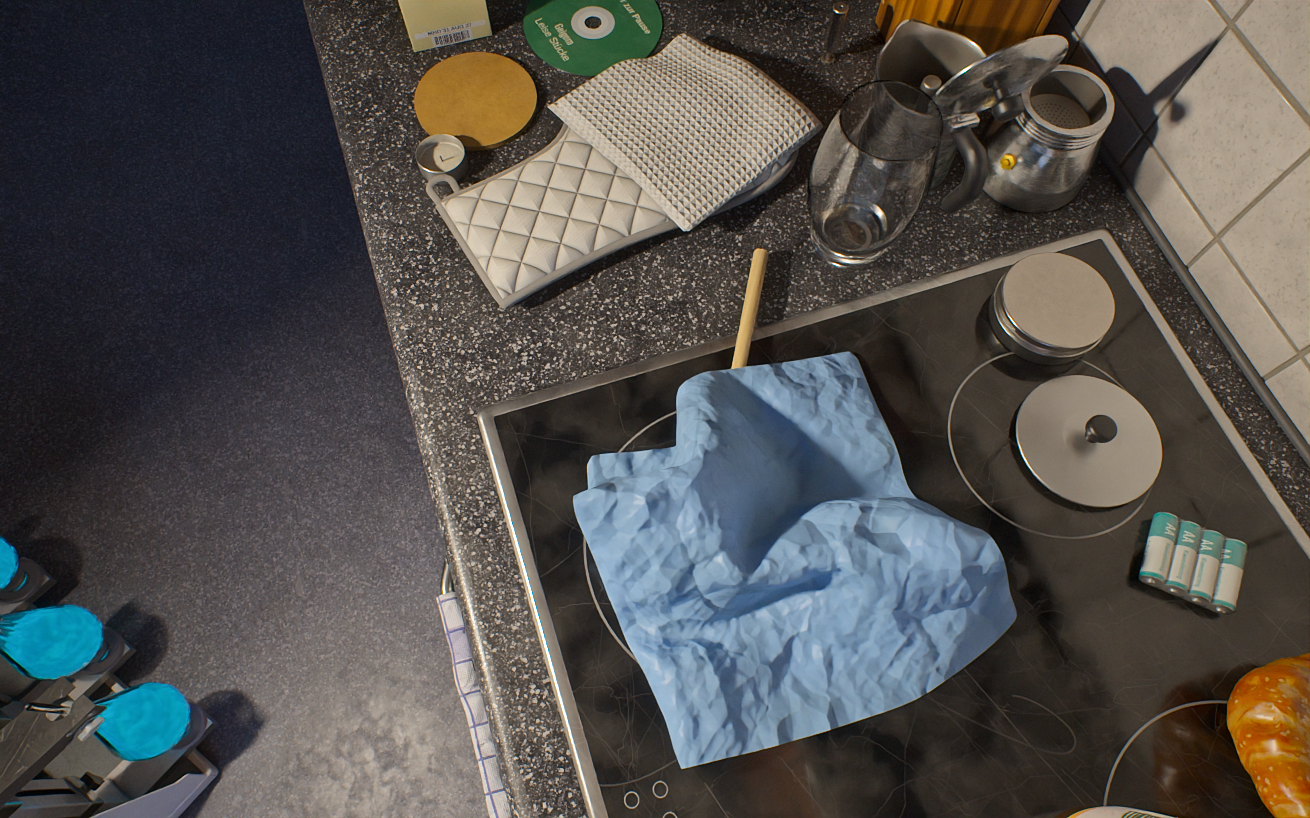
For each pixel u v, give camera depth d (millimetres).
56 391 1669
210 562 1550
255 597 1528
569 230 675
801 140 714
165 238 1805
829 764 550
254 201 1846
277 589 1534
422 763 1431
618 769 546
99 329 1721
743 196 702
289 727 1448
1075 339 639
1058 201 709
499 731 559
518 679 569
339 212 1841
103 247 1793
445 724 1455
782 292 687
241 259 1791
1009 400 651
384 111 746
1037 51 557
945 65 695
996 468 630
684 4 802
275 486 1607
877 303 680
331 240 1814
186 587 1532
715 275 692
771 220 713
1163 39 659
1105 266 698
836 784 546
